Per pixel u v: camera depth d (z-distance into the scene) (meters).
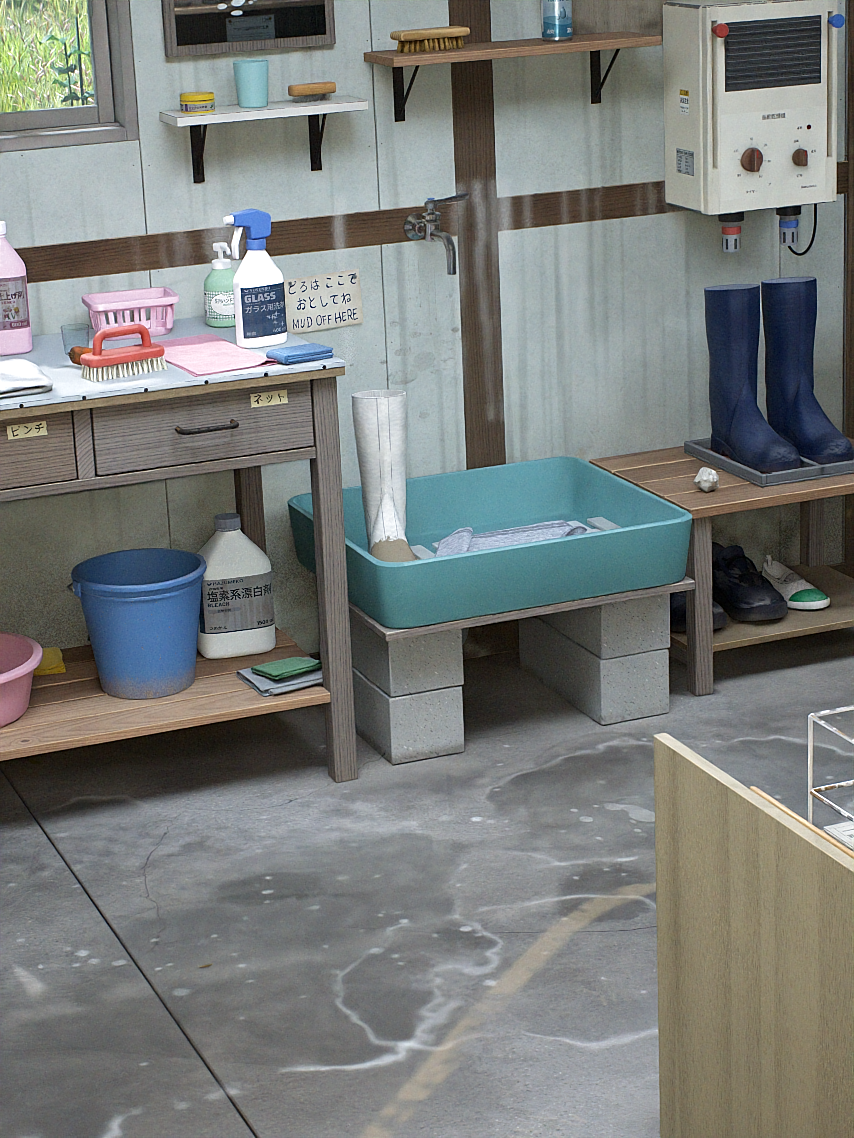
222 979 3.852
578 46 4.821
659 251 5.186
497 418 5.138
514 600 4.610
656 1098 3.441
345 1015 3.718
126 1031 3.699
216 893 4.162
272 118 4.666
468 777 4.612
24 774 4.724
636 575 4.696
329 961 3.896
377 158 4.896
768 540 5.473
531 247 5.072
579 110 5.035
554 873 4.181
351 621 4.791
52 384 4.227
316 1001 3.767
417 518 5.081
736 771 4.585
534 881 4.153
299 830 4.406
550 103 5.006
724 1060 3.009
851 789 4.477
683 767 2.994
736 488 4.963
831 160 5.050
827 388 5.430
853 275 5.378
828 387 5.431
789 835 2.768
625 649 4.812
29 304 4.703
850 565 5.568
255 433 4.375
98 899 4.159
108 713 4.516
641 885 4.119
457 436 5.117
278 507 5.005
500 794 4.526
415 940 3.955
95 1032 3.700
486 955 3.893
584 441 5.234
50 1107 3.489
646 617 4.812
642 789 4.521
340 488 4.461
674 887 3.068
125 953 3.955
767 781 4.532
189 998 3.794
